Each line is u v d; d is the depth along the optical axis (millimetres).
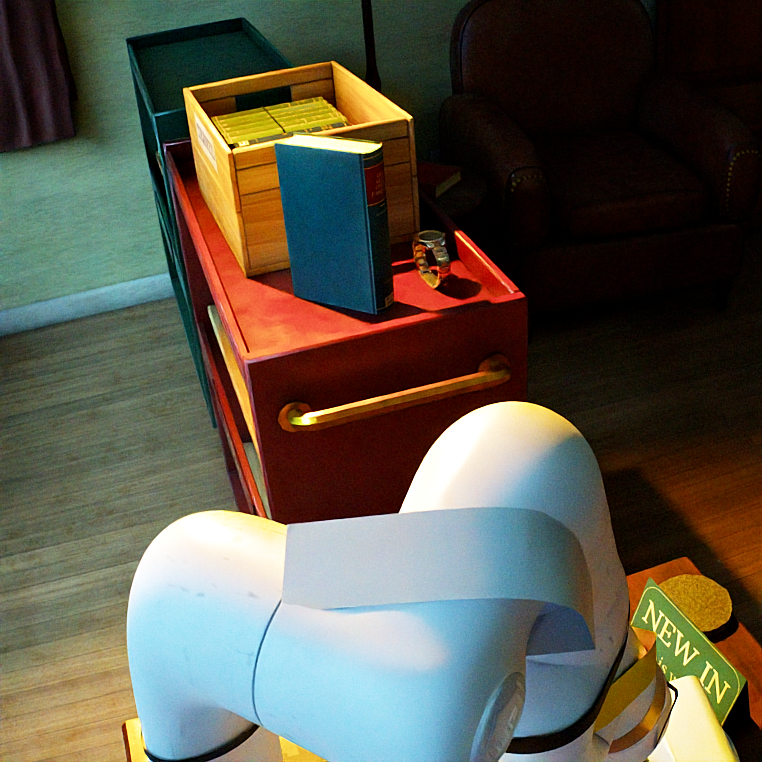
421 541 350
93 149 2975
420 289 1312
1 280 3097
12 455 2597
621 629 470
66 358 3017
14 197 2970
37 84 2727
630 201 2637
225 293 1302
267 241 1362
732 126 2660
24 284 3131
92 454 2576
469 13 2923
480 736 326
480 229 2893
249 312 1295
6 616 2079
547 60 2991
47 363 3001
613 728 540
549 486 360
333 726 334
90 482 2473
